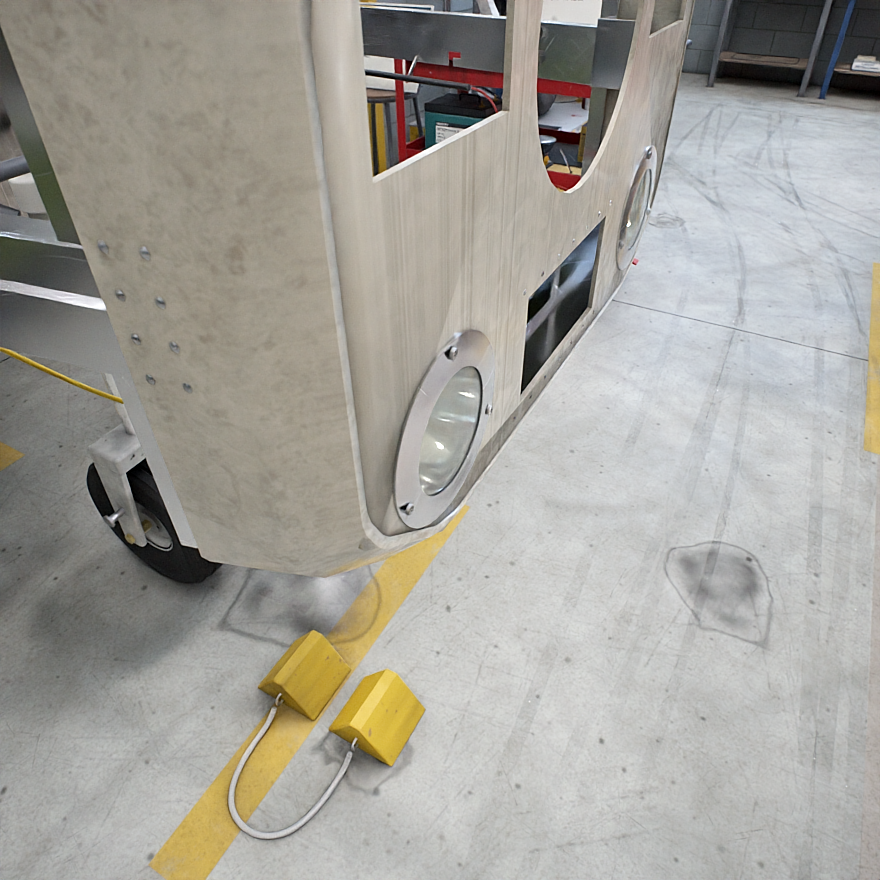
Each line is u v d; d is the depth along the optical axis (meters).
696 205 3.358
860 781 1.141
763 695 1.272
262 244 0.259
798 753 1.182
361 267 0.299
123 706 1.265
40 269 0.303
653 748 1.194
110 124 0.234
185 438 0.338
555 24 0.837
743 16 5.642
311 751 1.196
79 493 1.732
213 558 0.410
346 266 0.288
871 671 1.307
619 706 1.259
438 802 1.126
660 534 1.603
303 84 0.228
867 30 5.281
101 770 1.169
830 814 1.100
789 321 2.416
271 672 1.294
